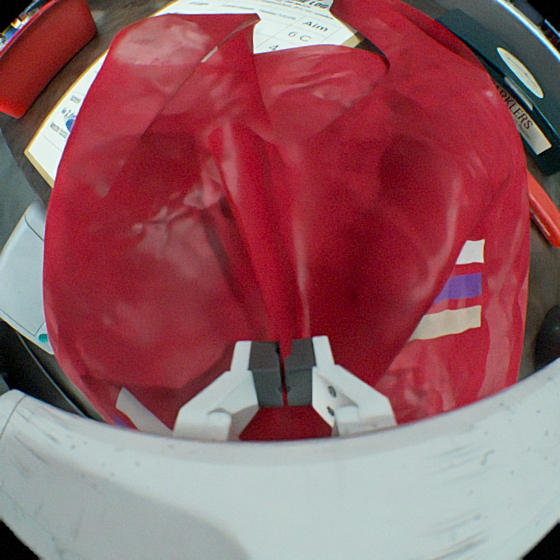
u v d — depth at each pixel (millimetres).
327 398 72
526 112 106
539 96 91
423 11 148
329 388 68
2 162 1248
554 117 90
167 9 147
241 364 78
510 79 93
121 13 155
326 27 141
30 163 144
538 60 98
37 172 143
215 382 71
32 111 149
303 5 143
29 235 337
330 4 143
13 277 350
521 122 119
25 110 142
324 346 83
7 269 332
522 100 95
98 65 144
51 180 138
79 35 125
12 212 1210
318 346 84
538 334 131
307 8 143
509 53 94
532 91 91
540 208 117
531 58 108
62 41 109
